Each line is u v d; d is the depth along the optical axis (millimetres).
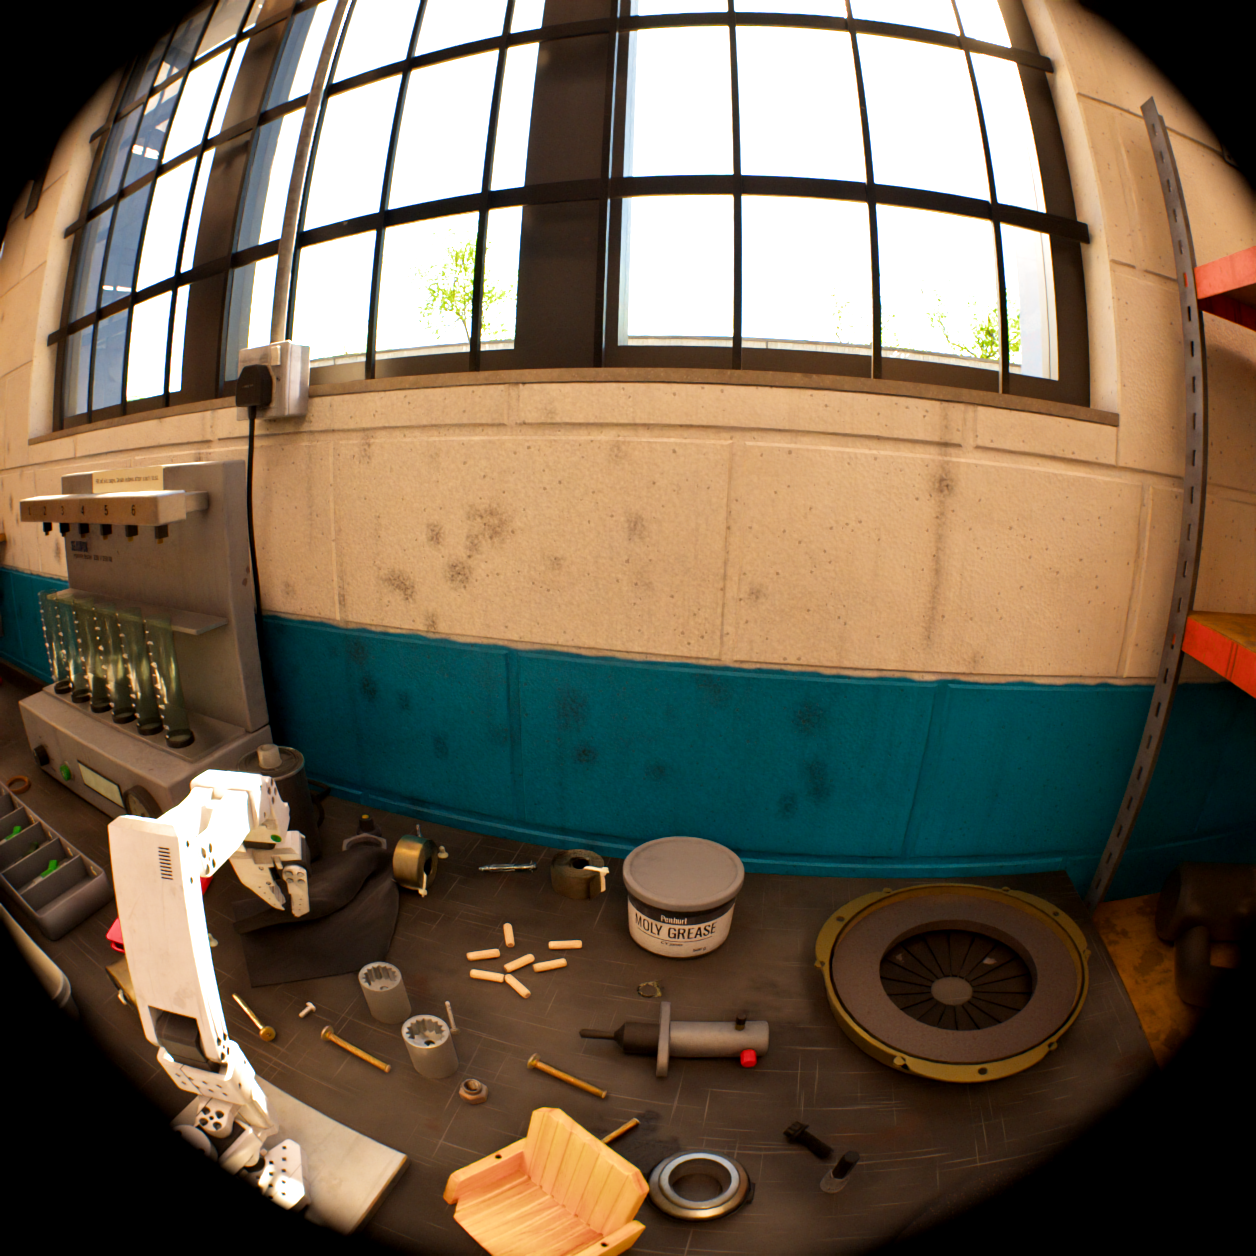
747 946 544
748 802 684
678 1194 270
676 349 684
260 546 754
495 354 723
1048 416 547
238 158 742
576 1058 403
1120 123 443
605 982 495
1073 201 547
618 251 674
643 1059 405
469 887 620
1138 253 484
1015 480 568
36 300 815
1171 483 526
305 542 737
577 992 481
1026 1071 326
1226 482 503
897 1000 443
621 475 646
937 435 577
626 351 694
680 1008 464
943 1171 252
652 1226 241
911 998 443
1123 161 460
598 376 631
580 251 682
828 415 596
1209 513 516
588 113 644
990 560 587
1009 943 471
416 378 669
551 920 579
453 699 732
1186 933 431
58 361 907
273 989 416
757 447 615
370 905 554
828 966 463
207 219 771
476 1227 223
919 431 580
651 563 656
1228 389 481
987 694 610
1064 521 563
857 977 455
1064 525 563
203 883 517
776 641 646
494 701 721
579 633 685
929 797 643
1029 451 559
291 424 712
